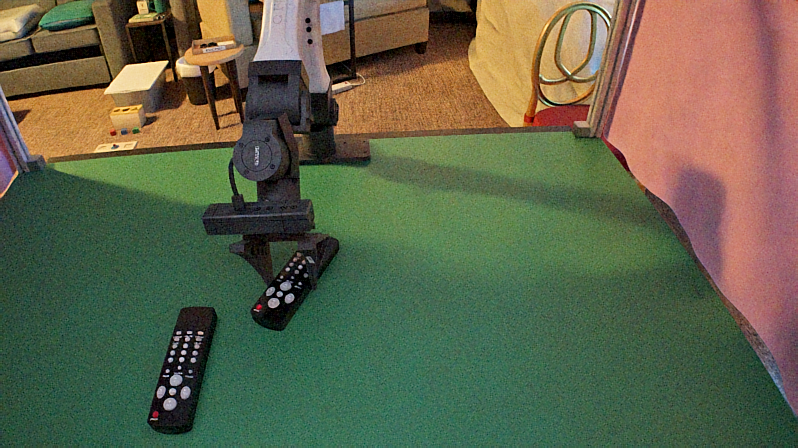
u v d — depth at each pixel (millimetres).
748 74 616
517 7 2678
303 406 554
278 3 601
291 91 596
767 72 577
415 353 613
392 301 679
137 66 2949
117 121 2664
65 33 2855
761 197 598
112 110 2889
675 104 776
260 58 598
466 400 562
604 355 608
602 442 517
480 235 785
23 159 900
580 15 2188
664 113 808
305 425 535
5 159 888
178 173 913
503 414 548
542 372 591
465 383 580
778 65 551
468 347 621
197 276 709
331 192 868
